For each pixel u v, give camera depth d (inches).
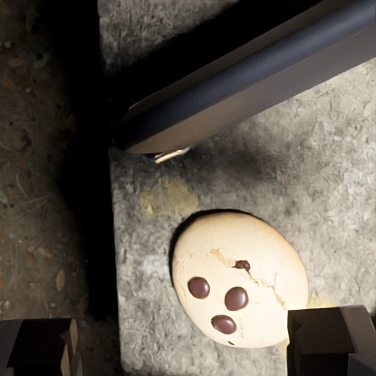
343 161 11.61
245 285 12.11
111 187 13.87
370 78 11.13
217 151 12.57
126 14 12.79
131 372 14.46
